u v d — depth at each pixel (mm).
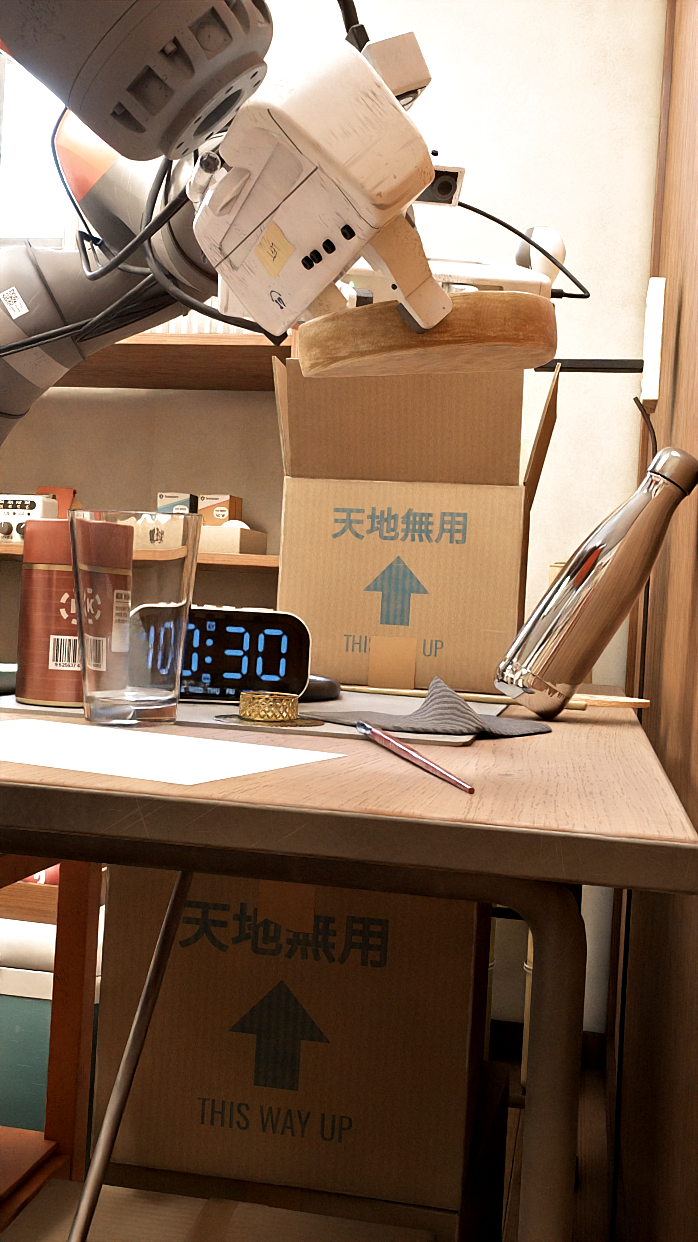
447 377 1333
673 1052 1007
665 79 2292
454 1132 1106
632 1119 1554
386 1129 1116
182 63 523
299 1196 1143
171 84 524
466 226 2383
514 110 2365
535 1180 586
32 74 557
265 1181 1135
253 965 1136
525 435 2358
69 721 811
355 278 707
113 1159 1160
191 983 1147
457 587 1380
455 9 2389
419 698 1189
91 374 2366
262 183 550
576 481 2338
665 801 590
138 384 2444
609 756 782
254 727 813
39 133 2666
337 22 2436
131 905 1157
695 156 1407
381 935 1117
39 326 1191
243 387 2411
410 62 549
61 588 867
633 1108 1544
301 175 512
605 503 2327
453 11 2389
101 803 538
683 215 1578
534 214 2356
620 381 2322
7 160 2681
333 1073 1123
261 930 1135
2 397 1226
